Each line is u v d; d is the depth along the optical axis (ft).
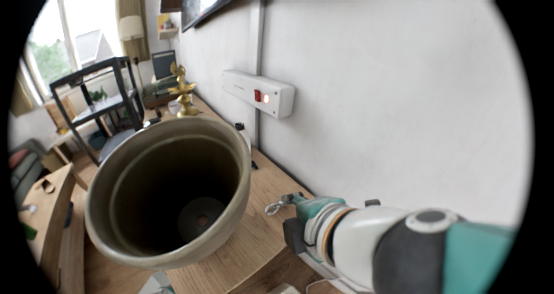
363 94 0.634
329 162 0.994
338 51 0.631
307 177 1.248
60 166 1.884
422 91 0.387
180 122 0.758
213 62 1.845
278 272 1.899
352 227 0.256
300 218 0.487
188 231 0.775
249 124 1.569
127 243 0.275
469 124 0.234
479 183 0.204
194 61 2.584
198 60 2.352
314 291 1.574
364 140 0.725
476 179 0.219
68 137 2.088
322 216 0.391
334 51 0.648
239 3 0.967
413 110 0.452
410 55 0.367
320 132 0.961
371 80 0.569
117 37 3.044
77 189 1.892
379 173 0.703
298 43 0.789
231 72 1.281
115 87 3.954
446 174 0.364
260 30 0.923
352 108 0.716
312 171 1.170
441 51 0.246
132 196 0.520
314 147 1.056
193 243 0.262
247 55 1.216
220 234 0.322
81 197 1.552
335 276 1.513
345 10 0.479
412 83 0.413
